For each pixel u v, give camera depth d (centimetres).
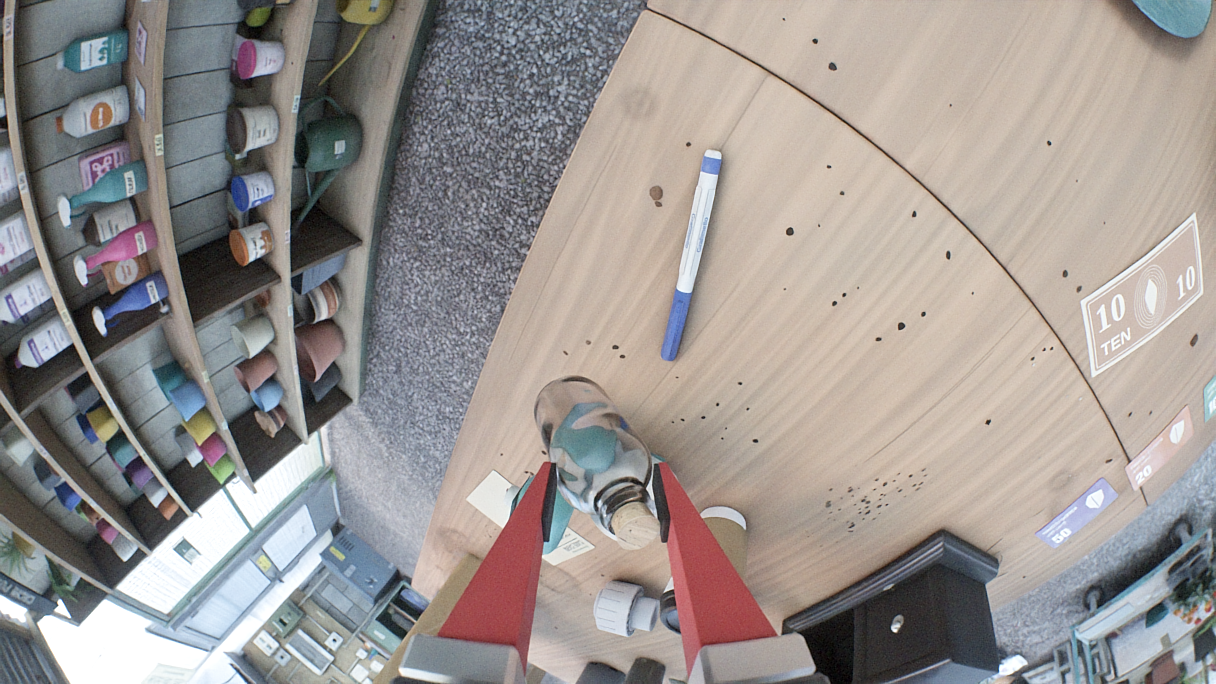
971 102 14.0
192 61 68.4
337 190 144.9
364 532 387.5
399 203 149.3
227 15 68.3
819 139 18.7
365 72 113.9
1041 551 22.6
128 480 102.8
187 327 86.0
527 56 104.9
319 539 375.8
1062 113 11.2
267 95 84.4
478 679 6.5
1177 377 11.1
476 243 144.7
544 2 94.4
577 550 46.5
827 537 31.5
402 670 6.5
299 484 289.6
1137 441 14.6
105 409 76.6
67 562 58.5
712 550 10.7
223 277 107.6
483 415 40.2
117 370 91.7
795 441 28.2
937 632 21.2
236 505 209.4
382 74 112.3
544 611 62.2
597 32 94.8
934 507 25.8
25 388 44.4
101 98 43.5
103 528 80.8
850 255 20.9
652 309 27.6
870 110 16.8
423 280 163.8
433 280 161.3
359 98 120.0
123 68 47.3
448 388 191.7
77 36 29.9
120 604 111.2
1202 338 8.8
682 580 10.1
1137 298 12.1
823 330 23.7
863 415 25.1
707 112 20.3
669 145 22.0
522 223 133.4
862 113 17.1
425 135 130.3
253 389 143.1
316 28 100.2
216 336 138.7
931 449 24.0
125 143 58.9
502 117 117.2
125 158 60.7
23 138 29.0
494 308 155.9
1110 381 15.1
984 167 15.2
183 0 52.4
